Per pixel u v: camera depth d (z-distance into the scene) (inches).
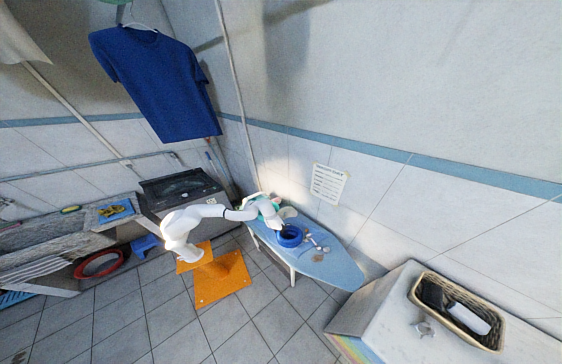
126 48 30.38
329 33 18.60
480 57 12.44
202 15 32.23
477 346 17.18
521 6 10.34
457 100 14.51
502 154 14.40
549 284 16.91
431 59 14.25
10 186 42.22
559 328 18.48
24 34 25.78
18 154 40.09
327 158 29.39
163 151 59.06
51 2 32.18
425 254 25.89
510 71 11.88
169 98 38.55
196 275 58.87
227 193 87.13
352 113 21.87
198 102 42.80
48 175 45.25
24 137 39.20
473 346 18.06
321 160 30.79
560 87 10.90
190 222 26.32
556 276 16.17
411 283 24.19
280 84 27.92
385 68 16.81
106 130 47.19
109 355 41.36
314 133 28.26
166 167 63.39
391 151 20.74
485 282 21.56
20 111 37.01
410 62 15.27
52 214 49.51
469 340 17.53
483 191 16.51
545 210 14.25
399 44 15.13
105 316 48.42
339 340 30.32
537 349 18.09
